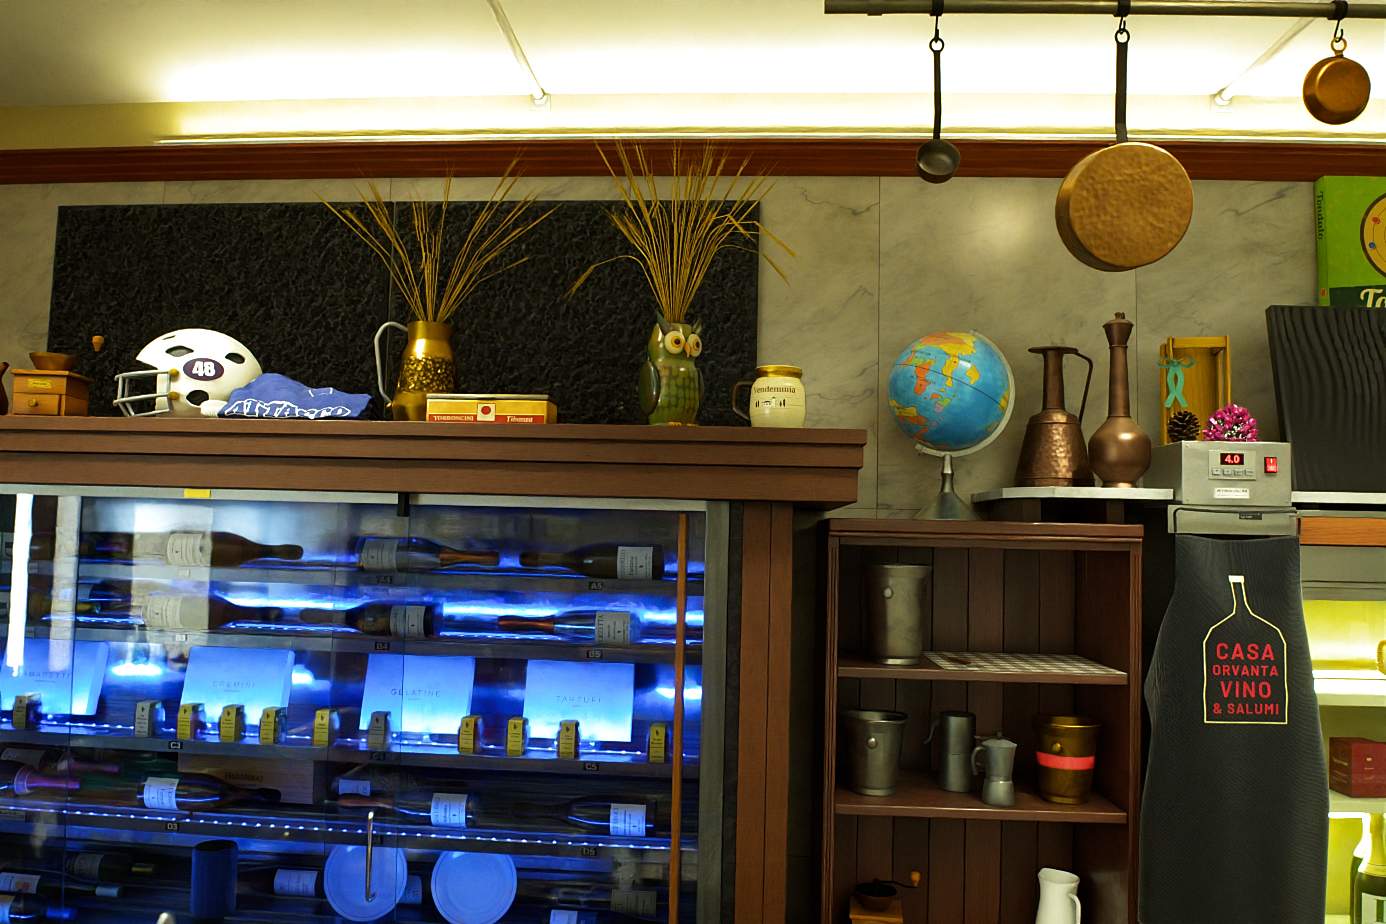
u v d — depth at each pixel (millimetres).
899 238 2670
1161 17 2371
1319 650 2465
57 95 2830
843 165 2678
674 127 2736
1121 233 1822
